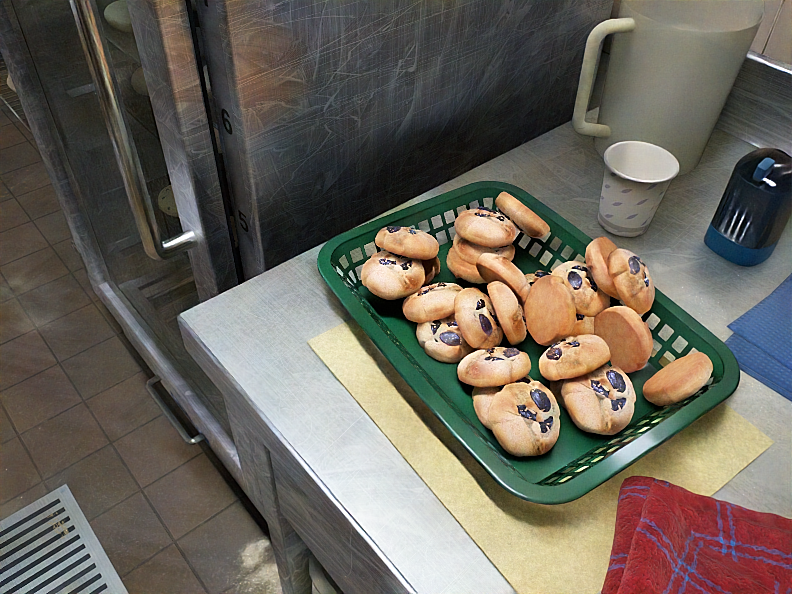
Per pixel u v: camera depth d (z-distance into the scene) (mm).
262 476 809
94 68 595
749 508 509
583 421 530
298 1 607
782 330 629
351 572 562
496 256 603
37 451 1565
